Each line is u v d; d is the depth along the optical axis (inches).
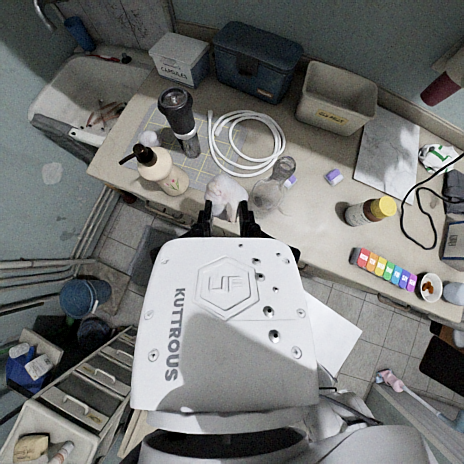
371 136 17.58
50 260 33.76
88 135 20.75
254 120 17.81
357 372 45.35
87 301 43.81
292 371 2.68
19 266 27.12
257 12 15.03
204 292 3.68
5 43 17.33
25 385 26.88
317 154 17.35
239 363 2.71
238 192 7.68
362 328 47.30
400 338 46.86
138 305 47.35
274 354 2.83
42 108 22.54
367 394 44.31
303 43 16.40
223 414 2.24
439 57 12.34
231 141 16.92
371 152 17.27
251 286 3.79
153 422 2.15
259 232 5.98
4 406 24.52
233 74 16.59
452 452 26.24
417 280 15.59
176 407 2.29
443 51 11.92
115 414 21.97
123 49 23.19
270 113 17.99
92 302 37.35
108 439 23.73
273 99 17.30
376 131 17.70
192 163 16.82
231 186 7.58
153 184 16.56
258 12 15.00
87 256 47.60
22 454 16.33
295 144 17.47
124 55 21.80
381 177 16.85
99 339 45.48
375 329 47.27
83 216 41.63
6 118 20.27
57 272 39.37
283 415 2.12
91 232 46.22
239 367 2.66
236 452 3.19
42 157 27.37
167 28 19.14
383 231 16.27
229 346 2.88
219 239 4.88
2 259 26.29
